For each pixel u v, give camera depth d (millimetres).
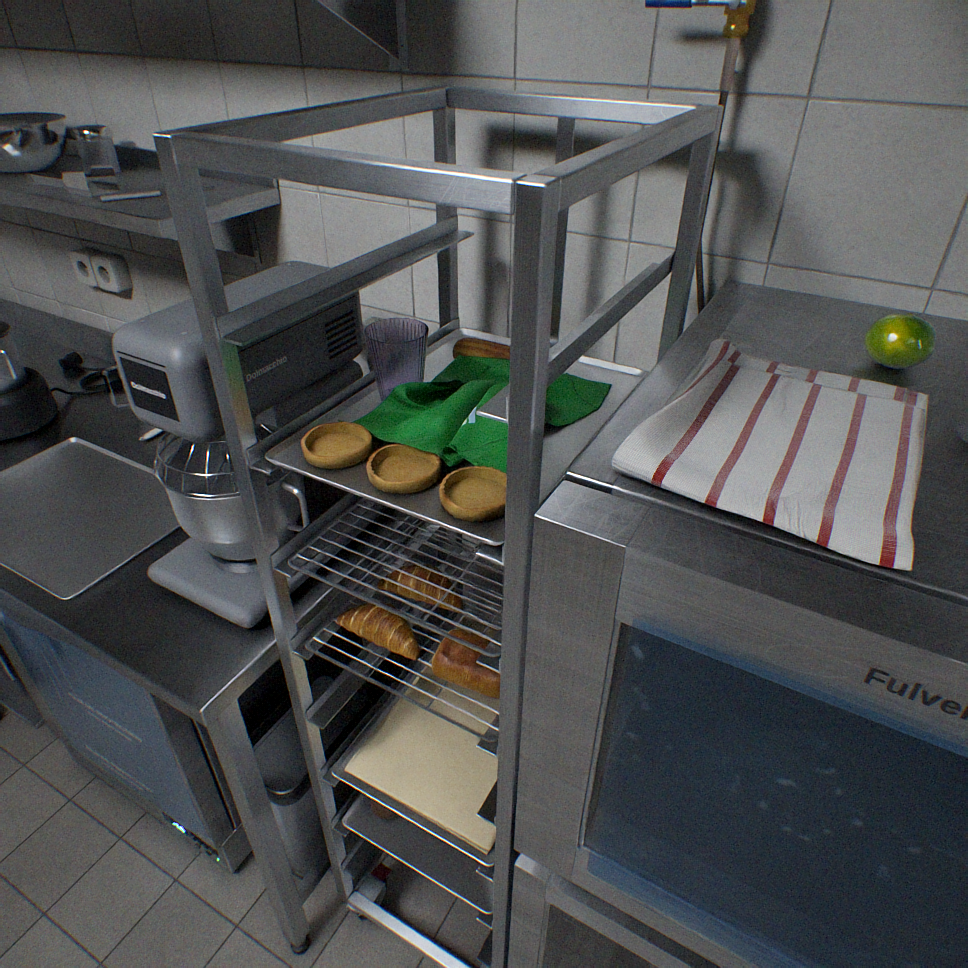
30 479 1423
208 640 1074
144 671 1024
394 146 1159
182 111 1353
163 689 1001
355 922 1566
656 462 537
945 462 589
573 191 511
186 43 1266
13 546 1251
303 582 1155
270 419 1632
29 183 1336
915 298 893
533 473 613
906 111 804
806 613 454
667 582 500
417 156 1147
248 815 1183
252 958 1506
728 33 814
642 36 899
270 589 950
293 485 1084
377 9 1004
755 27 835
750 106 878
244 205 1268
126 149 1467
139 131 1438
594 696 605
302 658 1052
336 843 1344
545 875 841
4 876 1642
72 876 1643
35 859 1675
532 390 561
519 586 689
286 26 1148
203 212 674
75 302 1884
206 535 1053
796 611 457
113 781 1743
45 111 1554
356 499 1048
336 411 925
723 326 829
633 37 905
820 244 917
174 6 1239
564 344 725
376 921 1442
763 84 860
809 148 869
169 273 1622
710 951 720
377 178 534
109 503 1358
